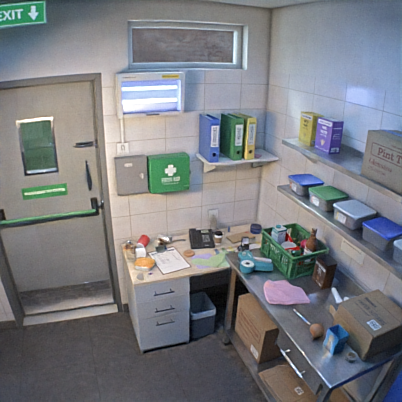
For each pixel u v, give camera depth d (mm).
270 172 2766
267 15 2361
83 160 2502
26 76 1996
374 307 1544
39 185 2456
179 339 2619
